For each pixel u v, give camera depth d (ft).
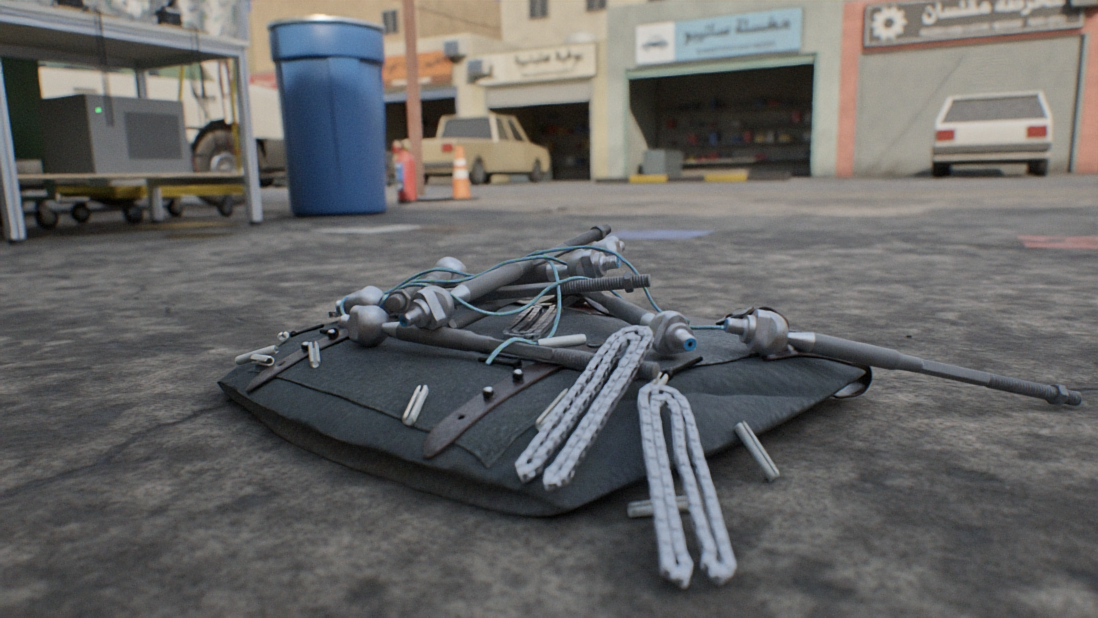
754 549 1.292
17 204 8.284
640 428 1.552
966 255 5.514
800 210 12.041
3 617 1.138
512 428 1.546
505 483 1.428
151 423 2.042
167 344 3.019
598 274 2.220
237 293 4.339
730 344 2.022
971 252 5.734
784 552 1.283
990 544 1.290
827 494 1.495
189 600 1.171
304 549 1.324
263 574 1.237
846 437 1.821
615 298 2.173
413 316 1.912
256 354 2.167
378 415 1.698
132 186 12.096
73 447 1.867
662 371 1.766
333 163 12.831
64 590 1.208
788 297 3.867
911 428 1.871
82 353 2.860
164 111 10.393
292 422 1.906
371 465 1.655
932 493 1.494
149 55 11.225
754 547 1.298
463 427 1.559
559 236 7.947
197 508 1.499
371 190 13.281
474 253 6.340
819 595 1.156
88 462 1.780
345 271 5.304
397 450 1.575
